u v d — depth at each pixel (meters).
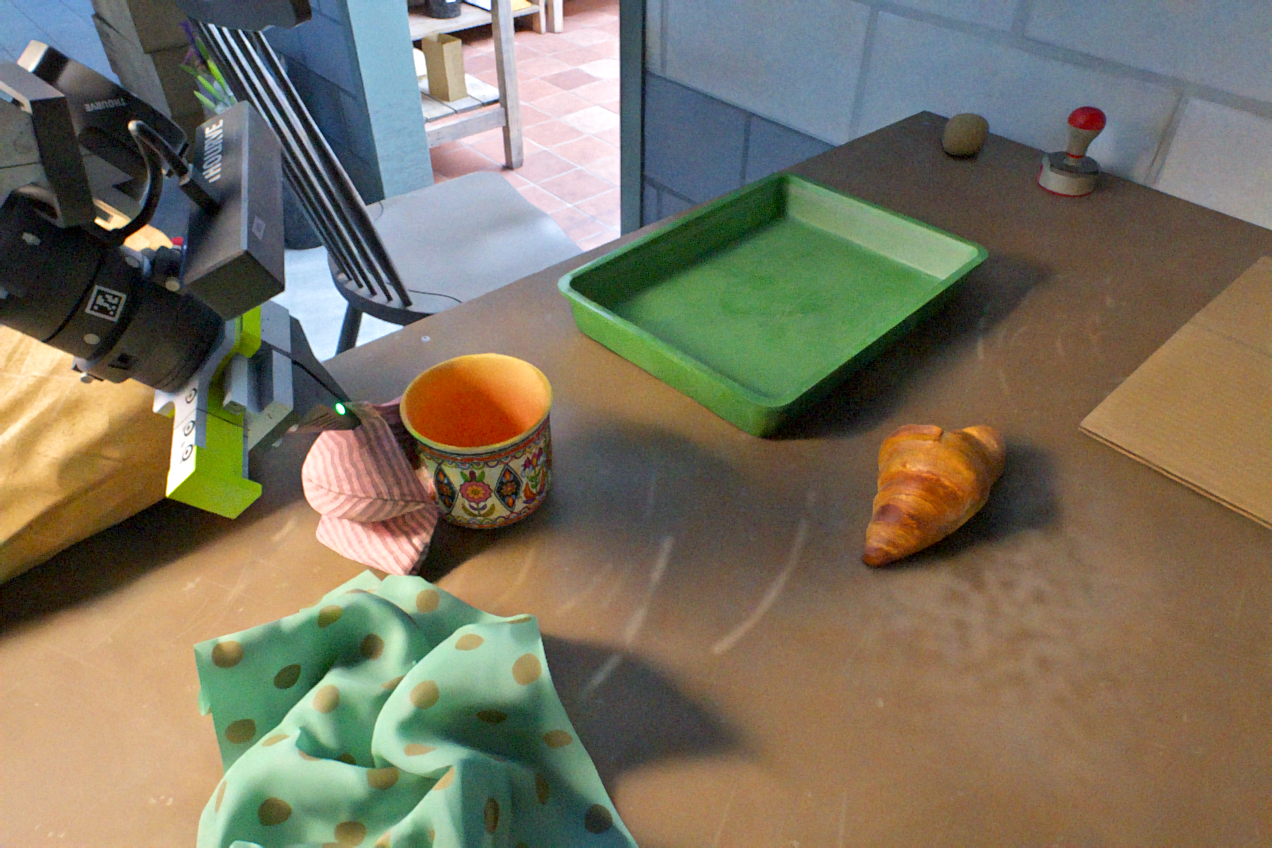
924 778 0.436
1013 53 1.015
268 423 0.437
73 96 0.358
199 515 0.566
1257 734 0.456
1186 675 0.482
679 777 0.435
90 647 0.489
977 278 0.800
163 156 0.344
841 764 0.441
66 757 0.440
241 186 0.369
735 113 1.388
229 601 0.514
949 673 0.482
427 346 0.711
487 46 4.041
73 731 0.450
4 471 0.477
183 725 0.454
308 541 0.550
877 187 0.941
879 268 0.804
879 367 0.695
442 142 2.804
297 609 0.510
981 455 0.560
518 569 0.535
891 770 0.439
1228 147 0.891
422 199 1.875
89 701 0.464
